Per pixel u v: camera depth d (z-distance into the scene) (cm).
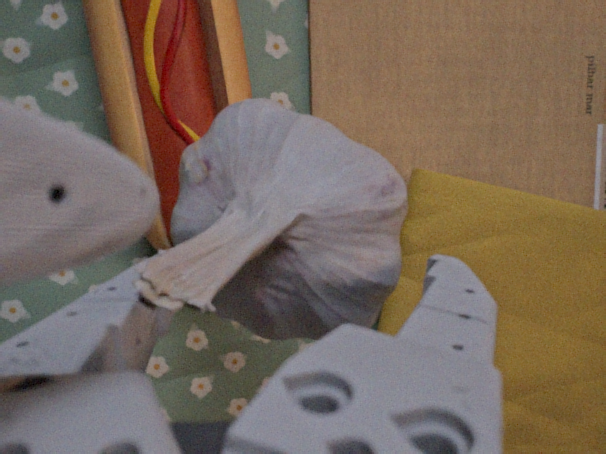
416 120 20.5
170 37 15.7
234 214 9.8
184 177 11.8
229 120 11.8
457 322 8.2
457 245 19.9
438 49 20.3
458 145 21.0
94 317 8.4
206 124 16.5
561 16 21.2
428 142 20.7
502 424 21.8
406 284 19.8
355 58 19.7
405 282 19.8
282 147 10.8
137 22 15.7
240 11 19.0
